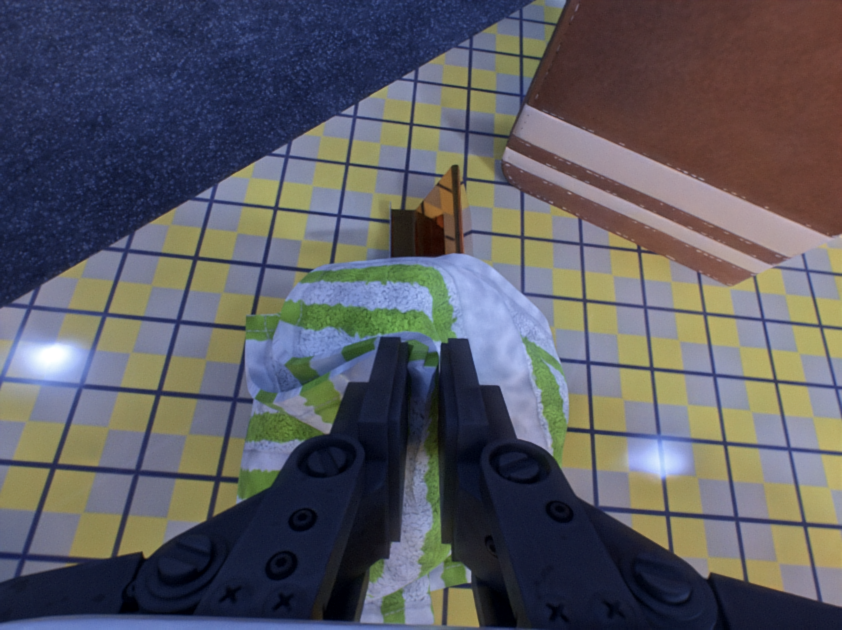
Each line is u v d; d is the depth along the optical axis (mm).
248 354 161
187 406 217
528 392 200
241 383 223
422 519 113
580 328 251
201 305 235
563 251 267
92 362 220
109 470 205
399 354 97
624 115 201
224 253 246
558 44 186
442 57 310
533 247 266
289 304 173
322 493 57
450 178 224
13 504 196
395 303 164
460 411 72
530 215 273
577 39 180
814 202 196
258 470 170
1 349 218
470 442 70
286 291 242
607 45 177
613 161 226
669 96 184
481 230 266
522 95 305
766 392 249
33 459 203
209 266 242
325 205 262
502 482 60
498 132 293
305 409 136
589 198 257
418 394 98
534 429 207
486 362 197
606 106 201
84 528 196
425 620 176
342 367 128
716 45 160
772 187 199
